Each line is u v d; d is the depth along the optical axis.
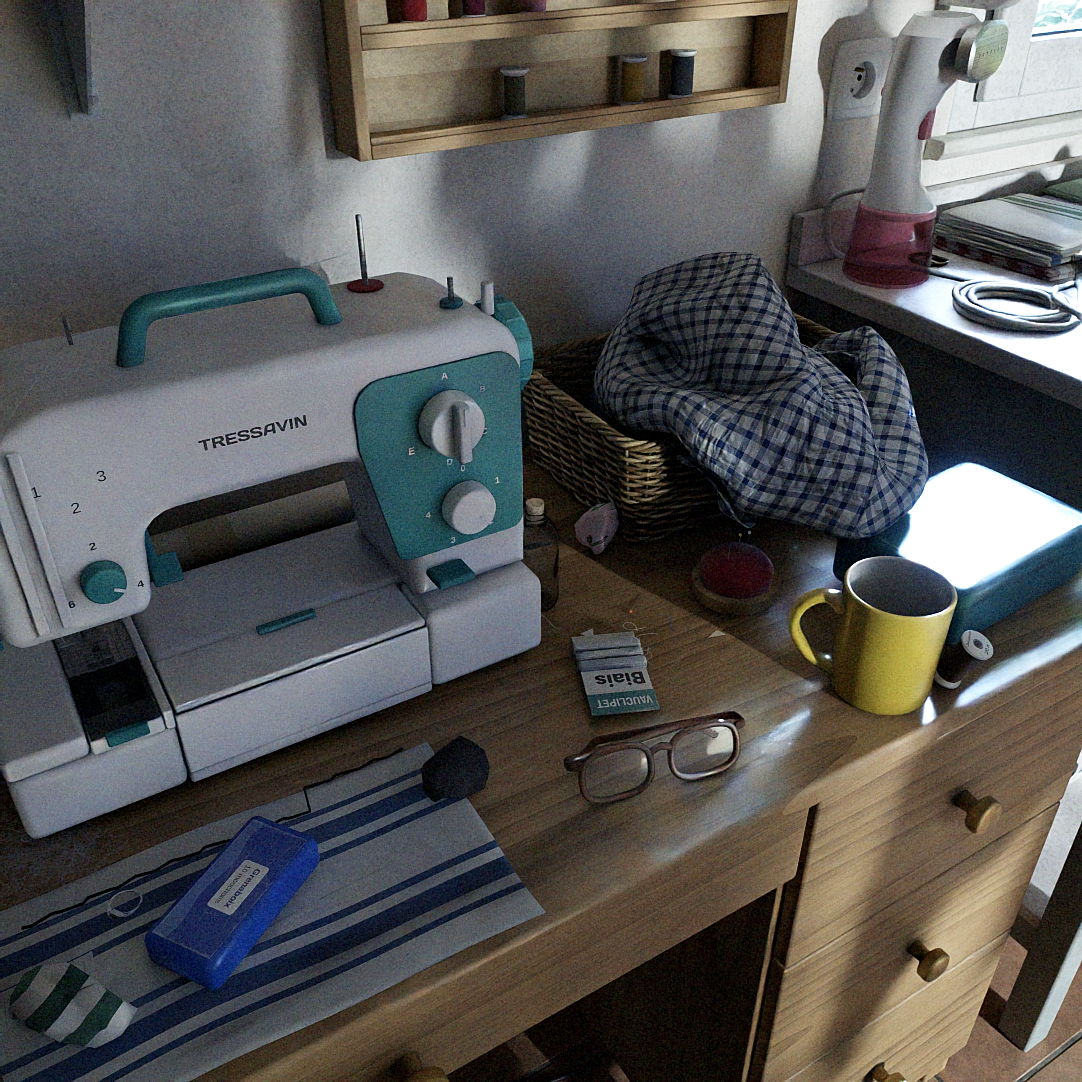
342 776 0.728
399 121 0.923
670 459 0.911
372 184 0.945
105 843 0.681
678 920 0.724
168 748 0.687
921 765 0.811
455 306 0.696
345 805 0.706
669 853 0.671
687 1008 1.033
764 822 0.705
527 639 0.819
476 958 0.608
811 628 0.867
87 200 0.828
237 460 0.639
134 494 0.615
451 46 0.915
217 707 0.692
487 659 0.806
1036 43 1.283
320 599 0.775
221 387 0.613
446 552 0.763
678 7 0.960
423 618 0.763
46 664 0.713
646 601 0.900
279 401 0.635
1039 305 1.133
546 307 1.109
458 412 0.672
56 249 0.834
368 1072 0.614
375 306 0.703
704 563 0.887
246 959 0.607
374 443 0.682
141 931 0.623
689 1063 1.068
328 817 0.697
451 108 0.942
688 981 1.013
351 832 0.686
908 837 0.865
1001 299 1.149
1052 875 1.301
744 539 0.982
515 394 0.724
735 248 1.209
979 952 1.110
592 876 0.656
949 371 1.134
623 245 1.123
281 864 0.634
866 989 0.984
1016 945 1.467
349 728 0.770
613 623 0.874
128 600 0.646
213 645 0.729
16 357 0.634
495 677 0.817
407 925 0.626
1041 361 1.006
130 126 0.819
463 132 0.908
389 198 0.960
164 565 0.703
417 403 0.685
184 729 0.687
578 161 1.045
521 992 0.661
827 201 1.250
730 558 0.874
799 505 0.851
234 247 0.907
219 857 0.639
